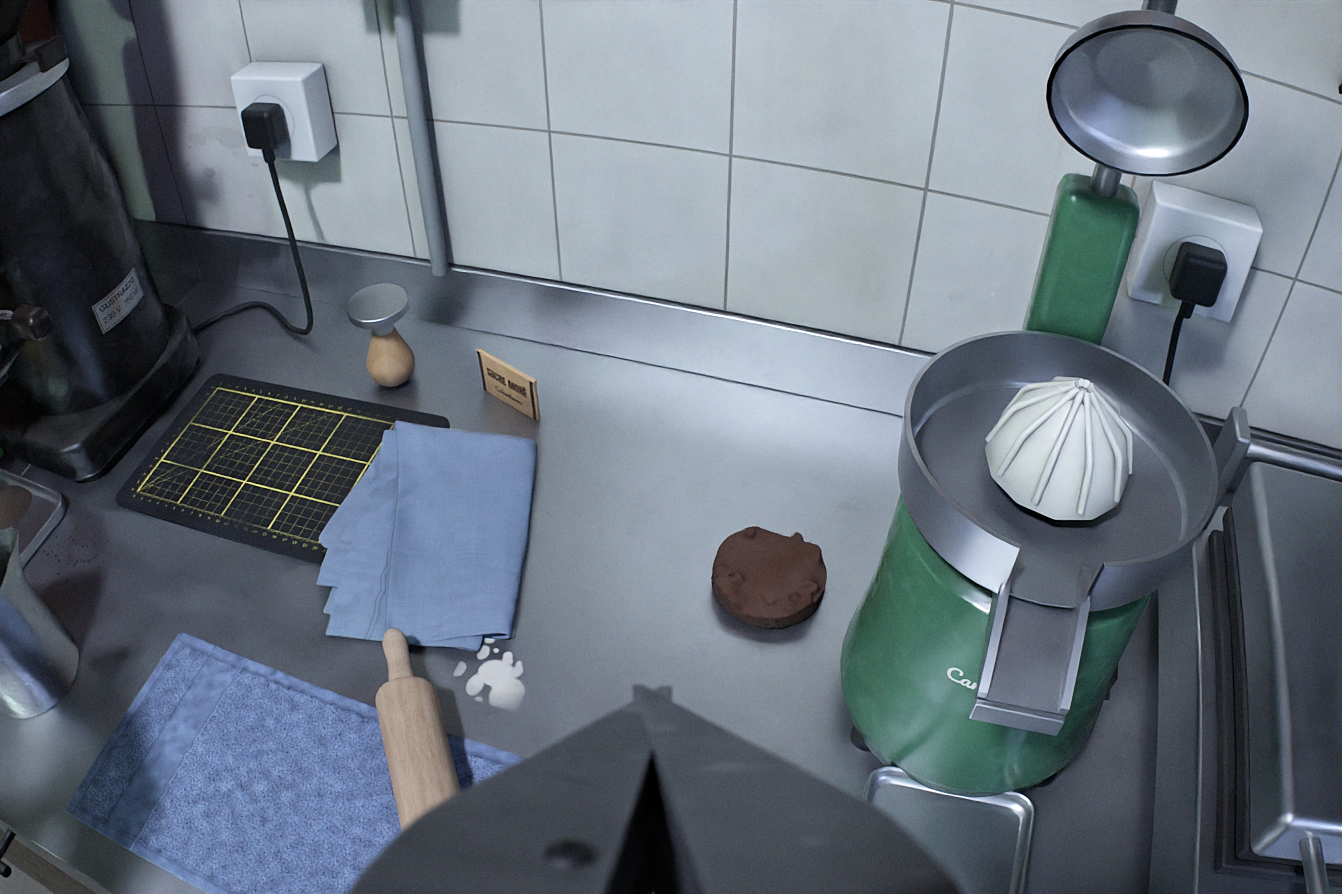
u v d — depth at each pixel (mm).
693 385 880
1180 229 615
